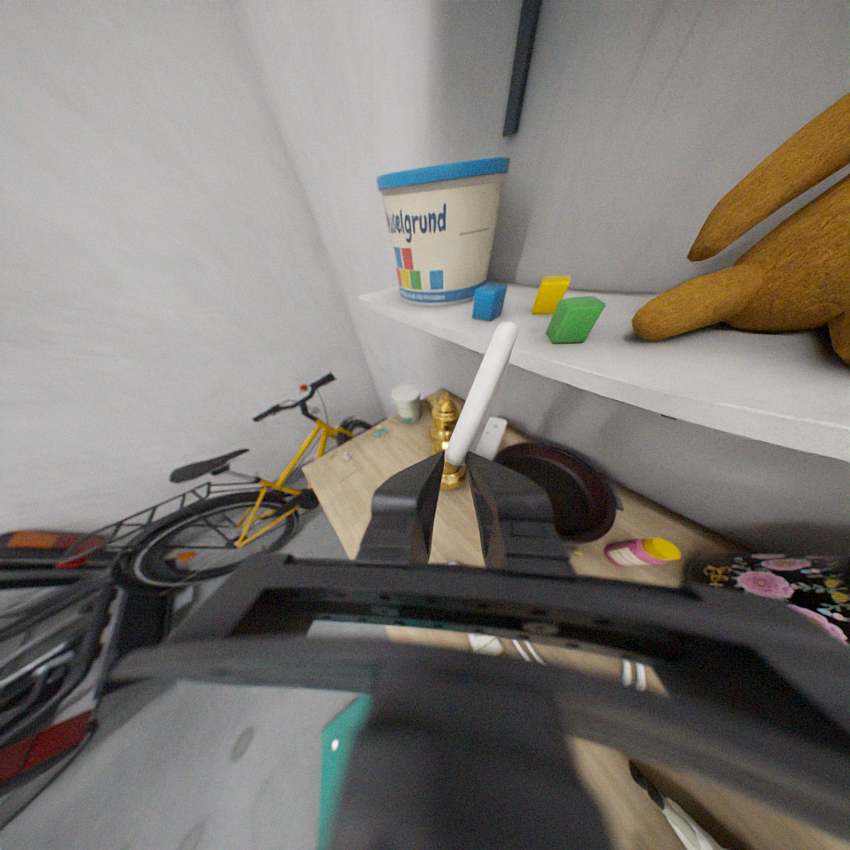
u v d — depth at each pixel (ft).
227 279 2.613
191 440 3.241
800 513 1.140
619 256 1.024
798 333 0.651
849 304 0.571
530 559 0.191
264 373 3.307
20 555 2.828
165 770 2.635
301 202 2.681
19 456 2.588
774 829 0.860
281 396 3.647
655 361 0.633
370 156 1.723
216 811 2.451
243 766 2.558
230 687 2.899
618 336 0.760
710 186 0.839
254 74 2.248
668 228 0.916
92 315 2.311
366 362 4.355
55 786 2.724
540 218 1.147
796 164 0.535
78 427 2.642
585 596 0.168
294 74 1.920
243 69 2.213
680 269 0.940
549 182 1.073
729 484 1.222
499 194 0.977
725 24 0.761
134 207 2.169
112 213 2.138
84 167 2.026
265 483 3.160
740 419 0.496
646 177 0.903
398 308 1.194
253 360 3.137
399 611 0.231
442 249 0.980
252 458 3.947
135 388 2.675
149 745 2.749
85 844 2.507
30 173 1.963
